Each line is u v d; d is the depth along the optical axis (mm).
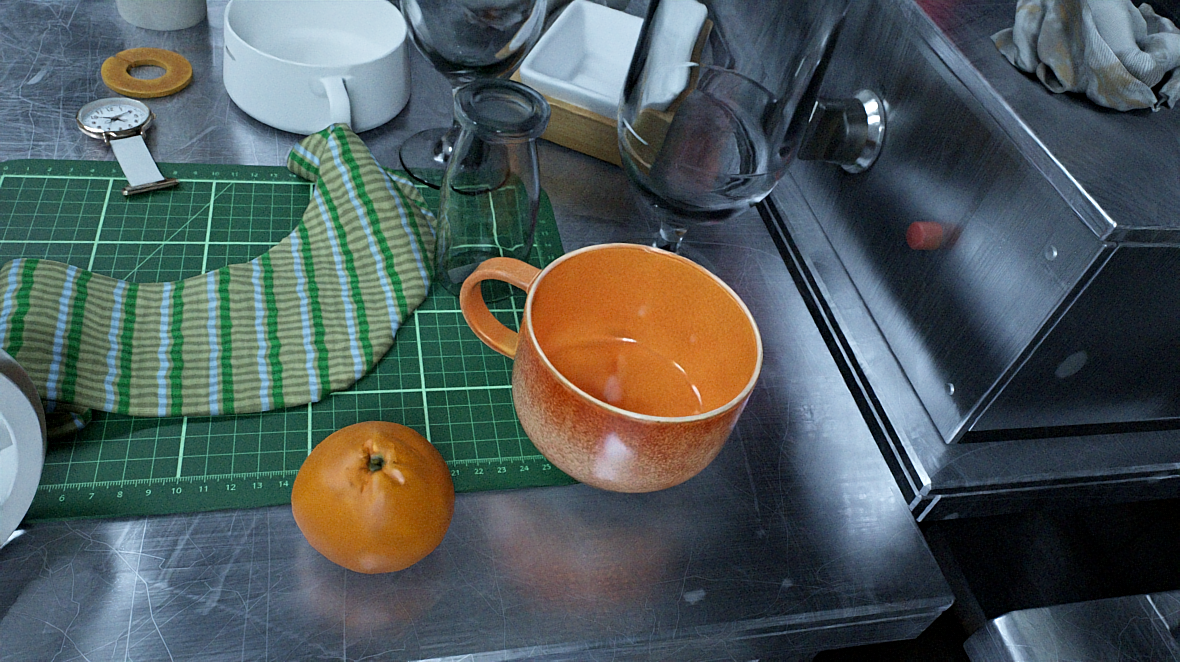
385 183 447
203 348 389
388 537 313
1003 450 494
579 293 404
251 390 379
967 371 470
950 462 480
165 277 420
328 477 313
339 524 311
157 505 340
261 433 371
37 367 346
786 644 381
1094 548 1345
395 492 311
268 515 349
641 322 424
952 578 1223
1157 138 439
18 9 554
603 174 552
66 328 366
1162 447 521
